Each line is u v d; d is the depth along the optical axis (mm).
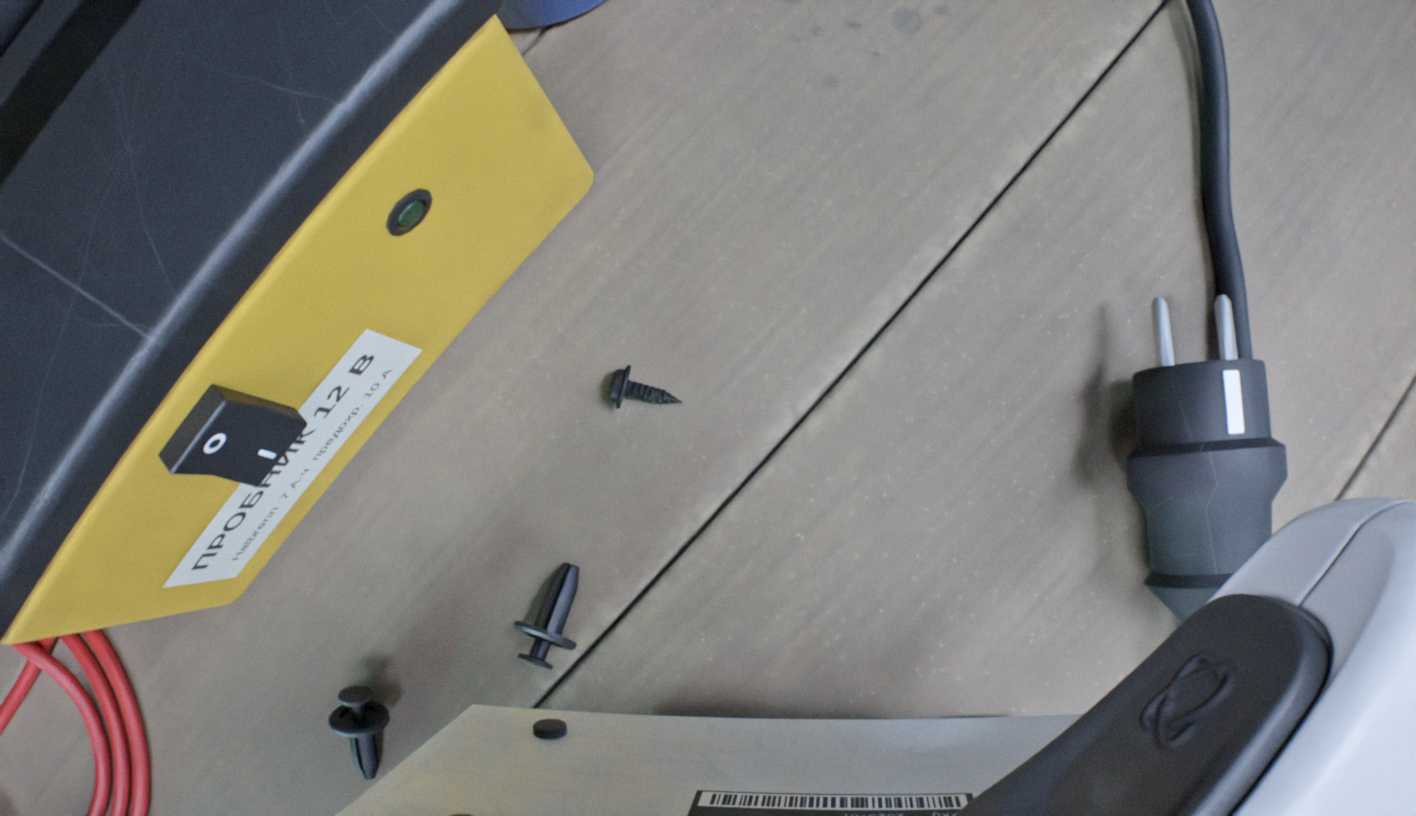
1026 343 242
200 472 172
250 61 142
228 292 146
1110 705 59
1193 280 238
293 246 158
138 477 163
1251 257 237
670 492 248
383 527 256
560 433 253
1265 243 237
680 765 137
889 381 245
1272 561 57
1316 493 229
